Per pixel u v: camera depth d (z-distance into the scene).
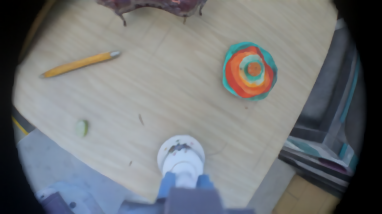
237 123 0.258
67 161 0.387
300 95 0.271
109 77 0.237
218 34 0.254
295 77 0.269
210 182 0.143
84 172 0.392
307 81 0.272
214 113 0.254
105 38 0.236
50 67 0.226
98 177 0.396
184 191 0.087
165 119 0.246
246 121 0.260
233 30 0.257
